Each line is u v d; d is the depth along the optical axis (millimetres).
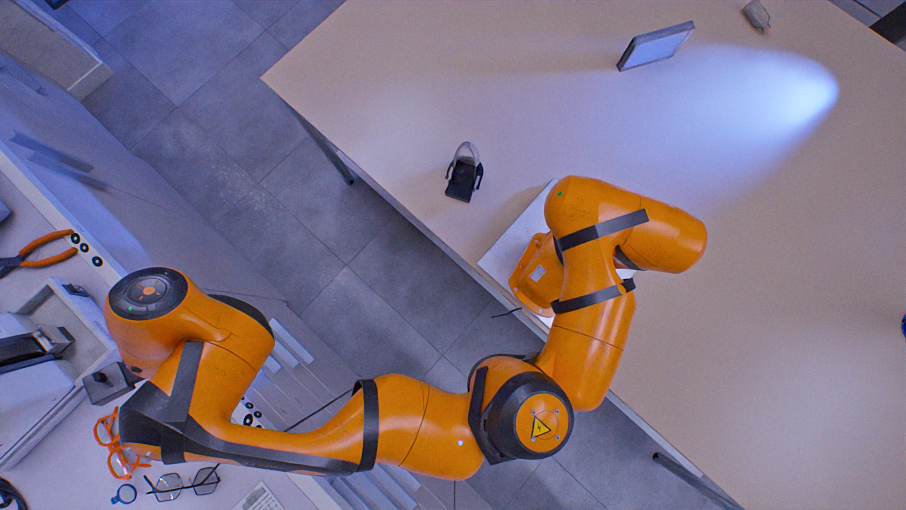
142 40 1953
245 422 738
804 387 895
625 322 538
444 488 1238
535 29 1081
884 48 1072
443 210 977
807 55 1067
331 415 1058
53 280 729
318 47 1068
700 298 935
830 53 1068
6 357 635
